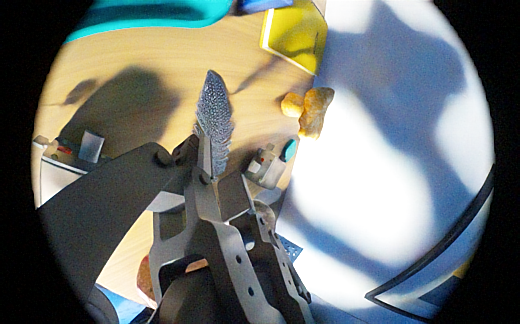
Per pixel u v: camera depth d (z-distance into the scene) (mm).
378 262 256
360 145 236
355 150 246
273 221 178
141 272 80
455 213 119
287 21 114
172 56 73
